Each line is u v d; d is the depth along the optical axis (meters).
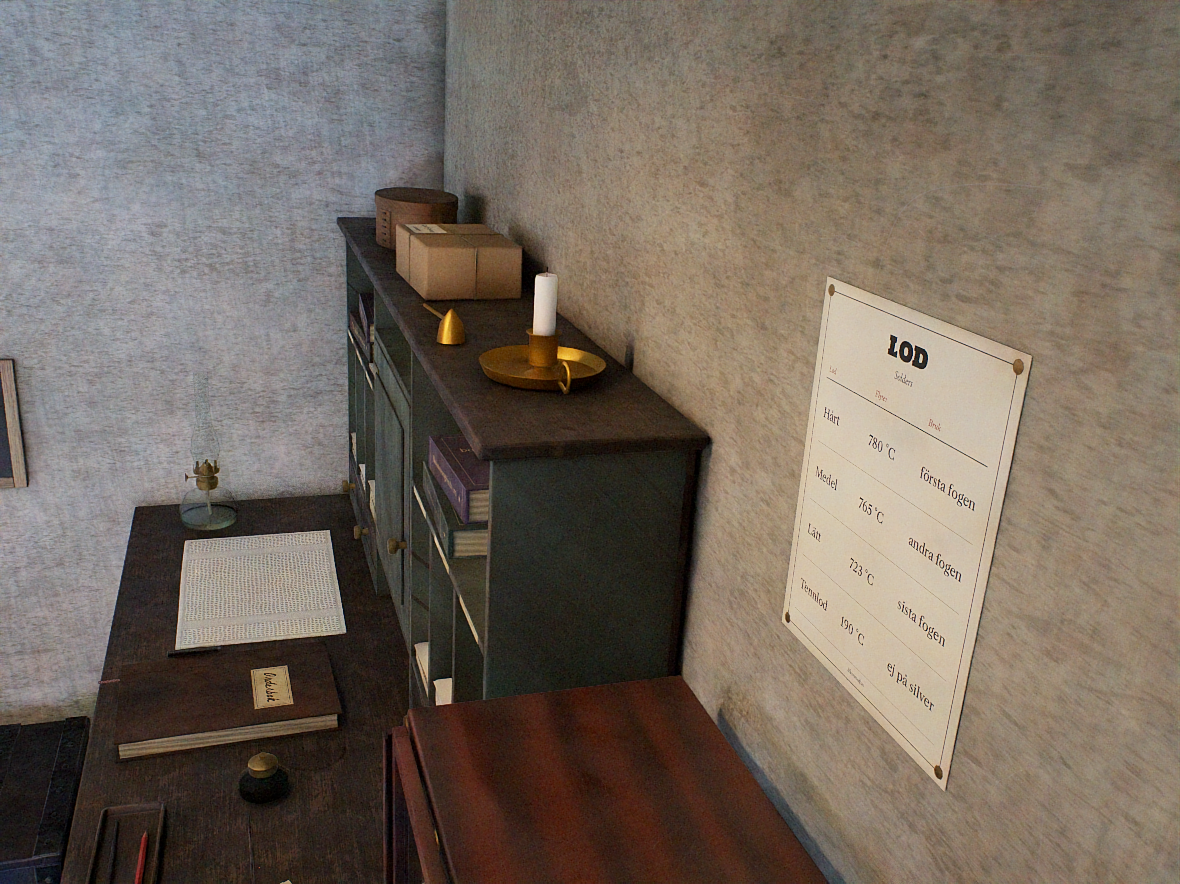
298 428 2.161
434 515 1.221
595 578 0.963
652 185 1.045
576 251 1.290
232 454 2.138
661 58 1.009
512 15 1.527
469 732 0.830
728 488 0.912
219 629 1.658
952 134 0.606
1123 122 0.489
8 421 1.976
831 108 0.727
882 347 0.680
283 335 2.091
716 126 0.901
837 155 0.723
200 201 1.965
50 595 2.120
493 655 0.957
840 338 0.728
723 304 0.904
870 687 0.712
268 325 2.076
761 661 0.867
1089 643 0.524
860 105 0.694
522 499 0.915
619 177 1.134
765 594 0.855
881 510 0.690
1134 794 0.501
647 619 0.995
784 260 0.800
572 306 1.316
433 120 2.043
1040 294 0.545
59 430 2.023
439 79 2.022
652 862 0.705
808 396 0.775
